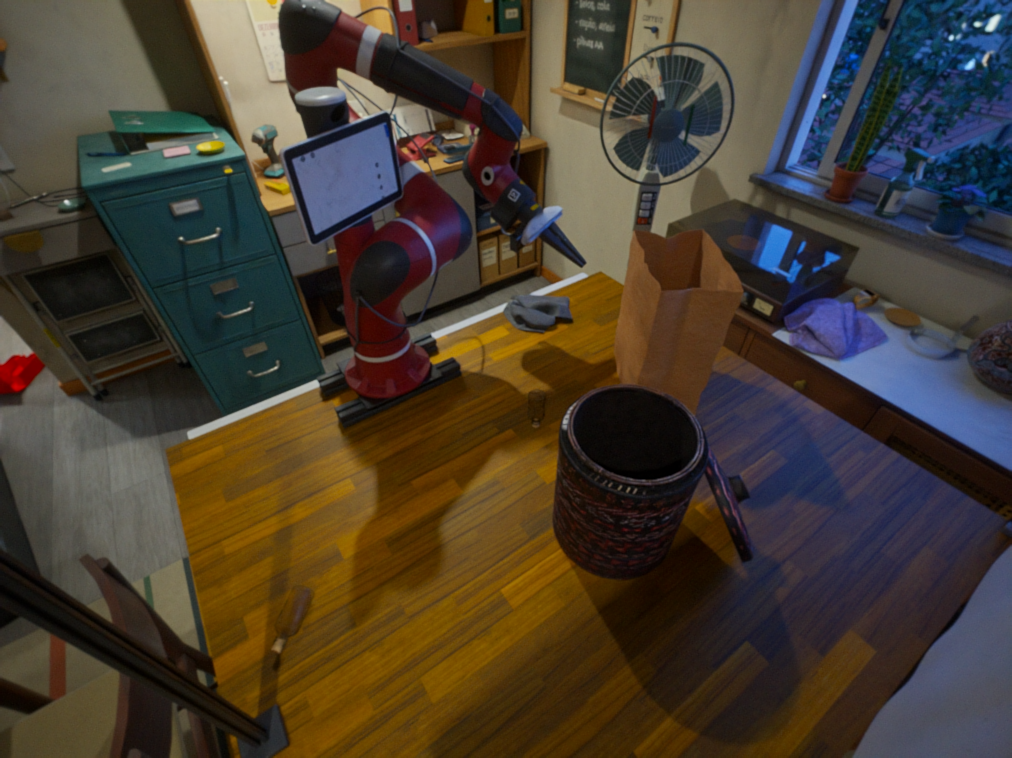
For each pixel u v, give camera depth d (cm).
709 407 117.5
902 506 97.1
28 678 142.1
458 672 76.8
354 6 205.8
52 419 217.9
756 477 102.6
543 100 237.5
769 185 159.8
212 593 86.5
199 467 106.7
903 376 121.8
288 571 89.2
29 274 193.3
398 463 106.7
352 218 91.8
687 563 89.2
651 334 96.6
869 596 84.4
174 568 165.8
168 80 186.5
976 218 129.1
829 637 79.7
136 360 236.1
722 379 124.6
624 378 116.5
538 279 296.9
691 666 76.9
